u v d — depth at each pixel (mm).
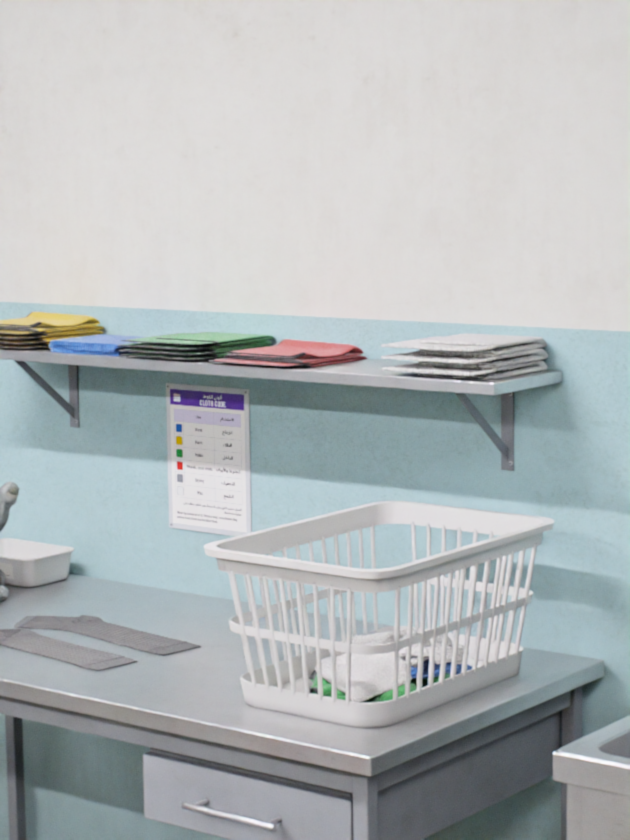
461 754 3479
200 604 4252
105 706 3504
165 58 4256
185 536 4374
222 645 3892
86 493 4546
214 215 4221
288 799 3307
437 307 3899
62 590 4410
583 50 3640
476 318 3847
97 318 4464
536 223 3741
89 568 4567
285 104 4073
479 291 3836
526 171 3742
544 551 3811
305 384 4122
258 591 4263
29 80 4511
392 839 3326
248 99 4130
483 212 3810
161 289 4337
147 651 3844
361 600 4095
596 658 3767
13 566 4441
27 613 4190
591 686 3780
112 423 4471
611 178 3634
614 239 3644
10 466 4689
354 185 3989
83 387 4514
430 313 3911
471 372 3586
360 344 4024
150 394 4391
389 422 4001
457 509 3772
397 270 3948
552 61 3682
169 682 3623
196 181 4241
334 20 3974
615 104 3613
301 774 3295
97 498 4526
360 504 4069
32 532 4669
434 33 3833
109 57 4354
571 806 3123
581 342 3711
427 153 3874
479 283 3834
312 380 3804
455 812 3477
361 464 4056
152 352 4034
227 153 4181
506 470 3843
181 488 4360
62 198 4489
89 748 4632
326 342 4029
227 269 4216
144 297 4370
